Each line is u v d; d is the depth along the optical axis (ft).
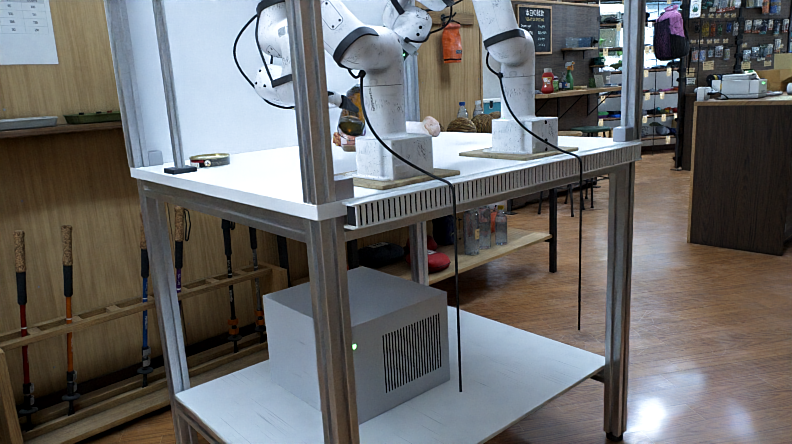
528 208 16.548
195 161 5.100
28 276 6.885
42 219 6.910
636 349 7.973
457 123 9.726
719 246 12.132
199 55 5.768
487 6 4.337
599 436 6.138
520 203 16.239
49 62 6.758
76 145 7.057
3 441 6.384
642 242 12.769
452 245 10.681
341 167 4.708
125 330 7.716
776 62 14.271
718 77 20.548
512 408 5.269
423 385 5.591
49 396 7.170
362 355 5.061
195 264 8.258
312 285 3.540
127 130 5.348
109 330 7.579
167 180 4.856
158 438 6.548
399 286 5.840
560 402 6.806
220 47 5.889
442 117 11.261
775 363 7.402
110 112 6.976
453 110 11.445
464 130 9.680
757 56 21.466
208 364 7.683
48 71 6.768
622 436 6.050
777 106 10.954
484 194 4.014
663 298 9.655
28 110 6.682
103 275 7.447
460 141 6.081
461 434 4.930
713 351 7.798
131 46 5.242
